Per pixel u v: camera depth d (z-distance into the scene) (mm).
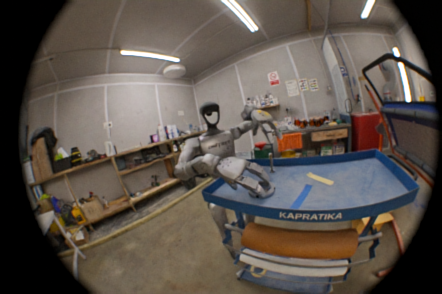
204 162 361
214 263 642
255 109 529
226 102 2737
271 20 1257
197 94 3223
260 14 1128
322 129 1208
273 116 2200
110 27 523
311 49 1456
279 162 520
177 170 444
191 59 2176
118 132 1586
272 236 309
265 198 324
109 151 1316
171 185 2380
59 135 510
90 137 1097
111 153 1351
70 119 727
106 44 719
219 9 985
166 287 307
